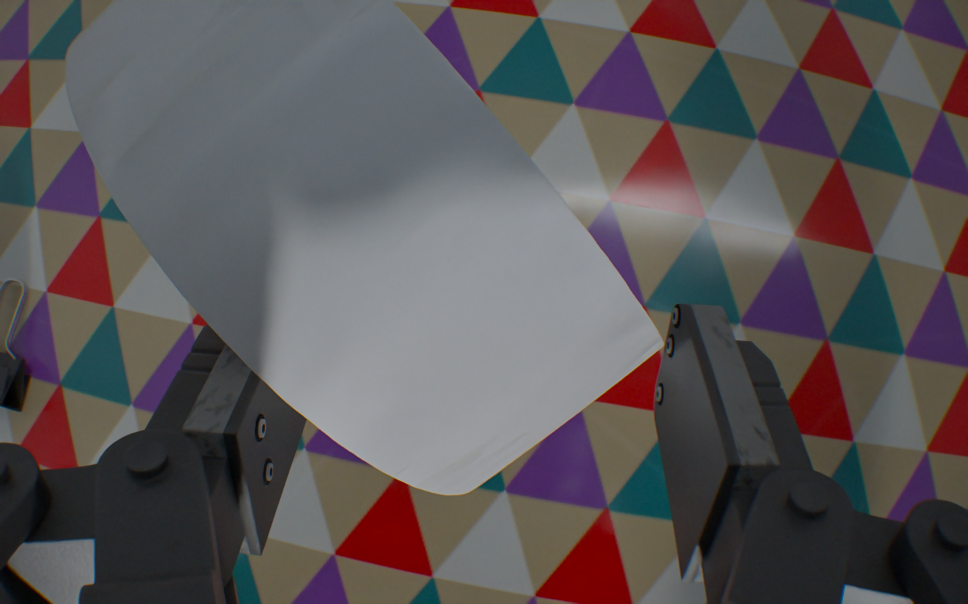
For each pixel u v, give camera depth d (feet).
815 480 0.242
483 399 0.306
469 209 0.262
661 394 0.373
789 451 0.279
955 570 0.196
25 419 0.902
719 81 0.843
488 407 0.311
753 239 0.806
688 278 0.811
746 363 0.331
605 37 0.873
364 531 0.816
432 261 0.268
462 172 0.258
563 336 0.298
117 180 0.274
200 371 0.331
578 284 0.284
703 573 0.281
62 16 1.008
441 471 0.333
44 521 0.248
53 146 0.966
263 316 0.272
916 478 0.725
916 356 0.750
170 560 0.219
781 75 0.832
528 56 0.883
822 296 0.782
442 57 0.249
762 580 0.206
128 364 0.892
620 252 0.828
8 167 0.974
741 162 0.823
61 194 0.949
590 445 0.797
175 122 0.269
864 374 0.759
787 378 0.774
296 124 0.258
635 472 0.784
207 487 0.258
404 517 0.813
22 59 1.007
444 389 0.296
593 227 0.837
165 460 0.251
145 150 0.272
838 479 0.744
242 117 0.262
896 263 0.772
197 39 0.271
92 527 0.248
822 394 0.764
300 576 0.818
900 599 0.209
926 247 0.768
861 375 0.759
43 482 0.252
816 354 0.773
